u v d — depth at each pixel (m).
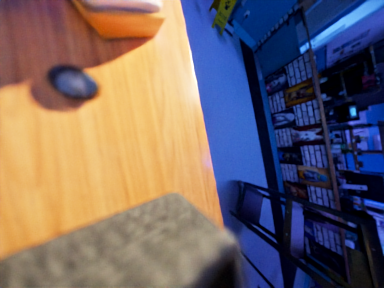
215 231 0.062
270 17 1.809
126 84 0.132
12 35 0.084
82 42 0.110
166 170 0.151
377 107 3.981
